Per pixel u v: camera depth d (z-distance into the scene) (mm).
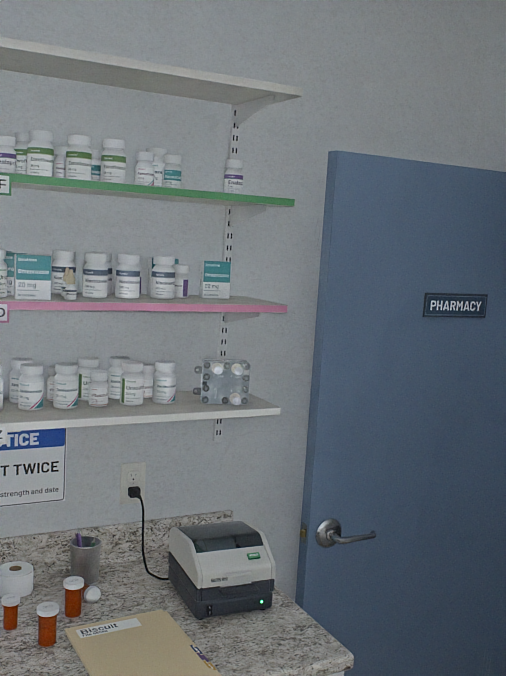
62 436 1918
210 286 1928
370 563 2215
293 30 2039
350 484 2136
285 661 1586
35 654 1555
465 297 2221
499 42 2366
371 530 2198
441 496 2304
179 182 1797
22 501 1896
